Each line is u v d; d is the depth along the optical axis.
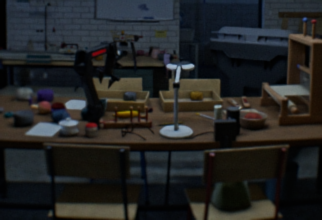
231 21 8.516
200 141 2.160
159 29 5.077
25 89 2.882
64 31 5.000
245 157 1.847
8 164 3.509
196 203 2.070
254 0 8.543
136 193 2.168
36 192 3.034
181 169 3.558
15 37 4.960
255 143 2.172
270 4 5.163
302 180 3.316
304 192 3.104
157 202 2.964
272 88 2.686
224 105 2.853
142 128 2.354
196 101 2.703
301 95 2.748
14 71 4.969
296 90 2.625
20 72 4.975
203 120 2.519
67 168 1.867
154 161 3.722
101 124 2.403
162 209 2.590
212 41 3.786
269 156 1.866
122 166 1.837
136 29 5.058
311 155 3.842
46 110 2.531
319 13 5.187
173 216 2.770
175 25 5.090
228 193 2.002
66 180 3.269
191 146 2.149
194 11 8.460
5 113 2.462
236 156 1.839
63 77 5.012
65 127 2.175
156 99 2.993
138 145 2.130
